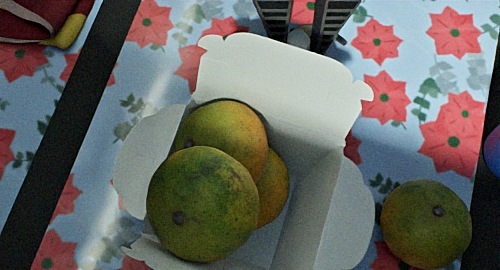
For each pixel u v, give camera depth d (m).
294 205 0.534
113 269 0.521
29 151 0.548
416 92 0.594
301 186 0.536
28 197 0.535
